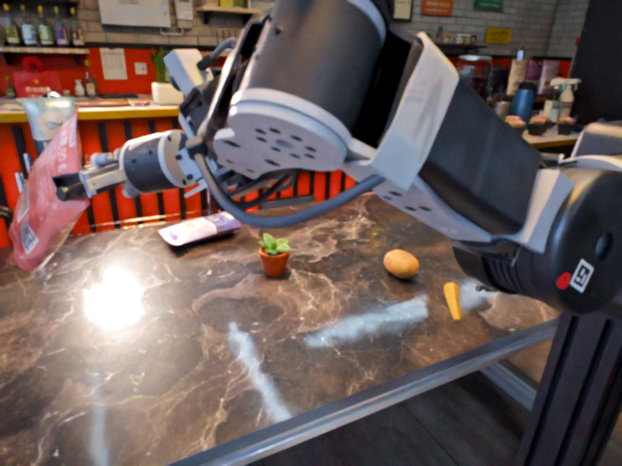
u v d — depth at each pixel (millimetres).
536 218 258
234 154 250
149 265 1088
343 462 1457
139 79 3556
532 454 524
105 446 597
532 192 267
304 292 990
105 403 668
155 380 717
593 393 433
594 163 329
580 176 272
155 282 1012
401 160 200
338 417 730
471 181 227
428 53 203
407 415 1654
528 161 255
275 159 233
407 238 1294
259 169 264
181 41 3594
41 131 1337
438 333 860
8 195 1470
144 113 1521
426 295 993
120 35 3383
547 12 5325
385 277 1067
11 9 3031
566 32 5287
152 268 1074
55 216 484
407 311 930
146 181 417
